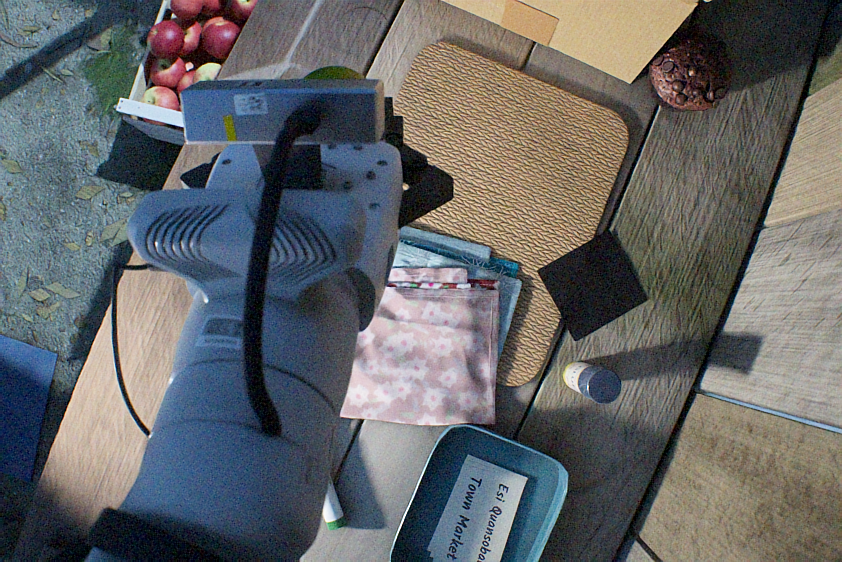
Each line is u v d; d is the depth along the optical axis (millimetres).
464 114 628
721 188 627
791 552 368
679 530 522
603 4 517
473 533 598
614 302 618
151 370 615
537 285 616
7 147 1486
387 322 601
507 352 612
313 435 232
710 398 582
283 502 208
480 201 622
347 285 287
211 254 240
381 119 295
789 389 458
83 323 1456
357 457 609
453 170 624
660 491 594
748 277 612
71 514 604
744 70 635
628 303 618
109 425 611
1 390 1436
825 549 339
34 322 1456
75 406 612
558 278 616
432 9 639
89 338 1453
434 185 358
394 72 635
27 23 1509
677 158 629
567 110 628
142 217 234
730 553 433
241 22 1496
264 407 208
